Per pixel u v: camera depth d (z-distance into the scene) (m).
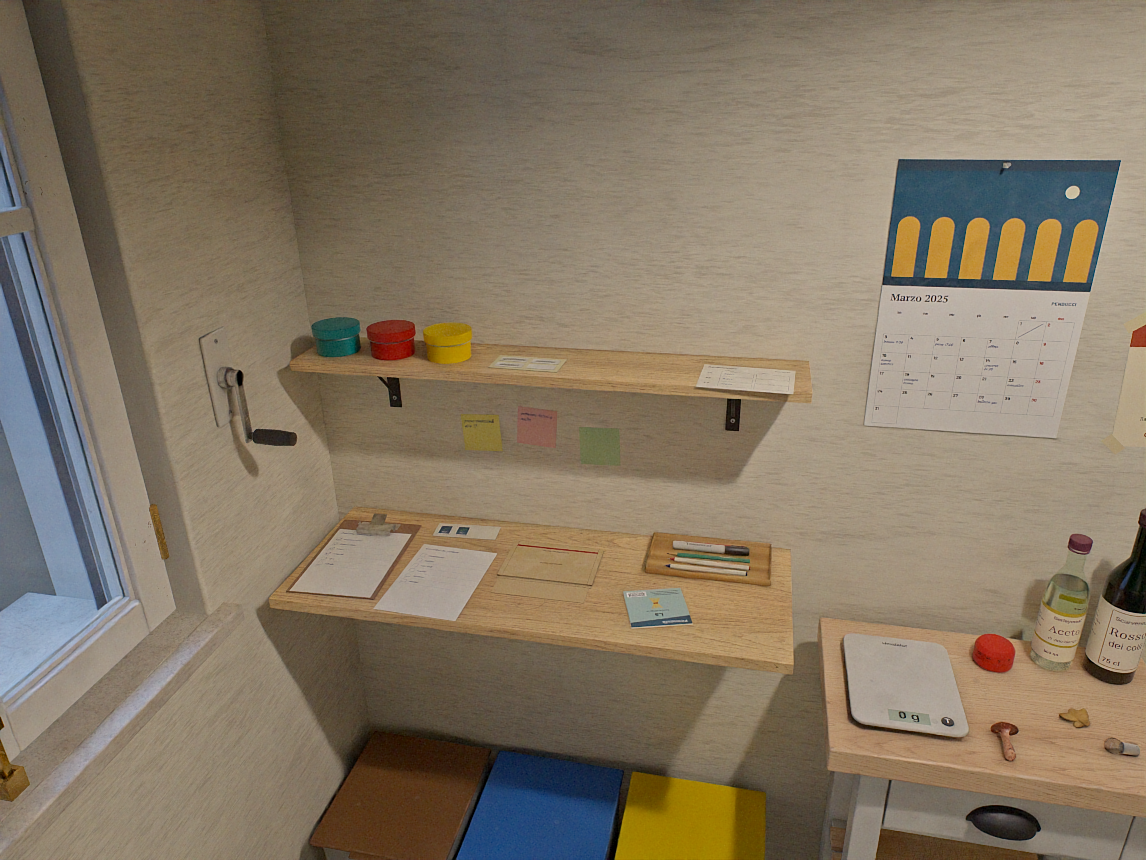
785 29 1.224
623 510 1.606
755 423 1.477
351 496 1.735
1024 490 1.419
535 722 1.872
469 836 1.654
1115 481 1.379
